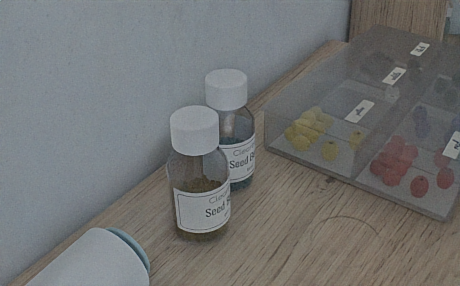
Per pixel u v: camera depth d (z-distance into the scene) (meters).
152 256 0.334
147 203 0.381
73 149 0.336
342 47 0.620
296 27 0.560
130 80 0.362
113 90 0.351
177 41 0.392
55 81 0.304
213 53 0.440
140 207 0.377
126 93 0.363
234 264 0.327
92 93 0.334
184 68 0.412
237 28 0.459
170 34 0.382
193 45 0.412
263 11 0.487
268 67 0.534
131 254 0.277
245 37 0.475
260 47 0.506
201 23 0.411
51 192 0.331
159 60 0.382
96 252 0.269
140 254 0.288
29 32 0.275
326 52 0.607
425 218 0.355
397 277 0.310
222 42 0.446
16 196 0.305
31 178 0.312
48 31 0.286
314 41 0.614
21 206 0.311
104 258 0.268
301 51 0.591
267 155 0.429
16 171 0.299
